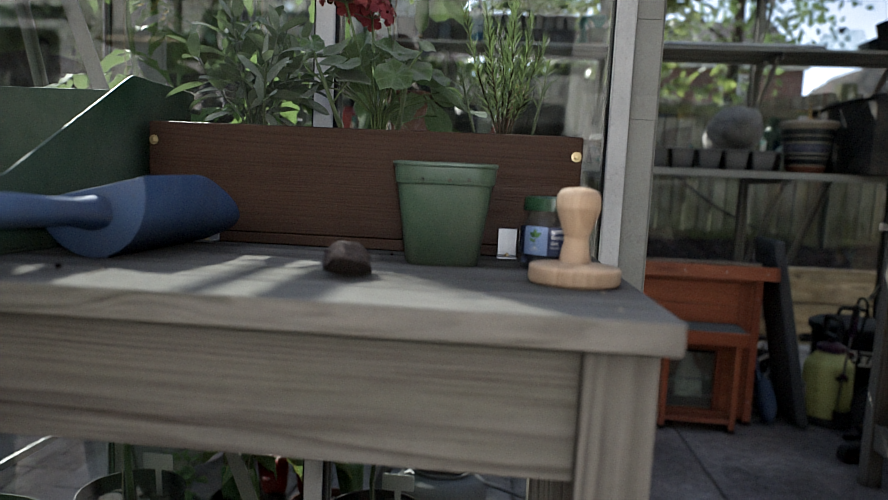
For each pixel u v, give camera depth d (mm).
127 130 678
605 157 864
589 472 399
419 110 2747
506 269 576
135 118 692
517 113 734
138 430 434
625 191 866
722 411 2495
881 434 1947
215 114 740
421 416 414
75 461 2164
